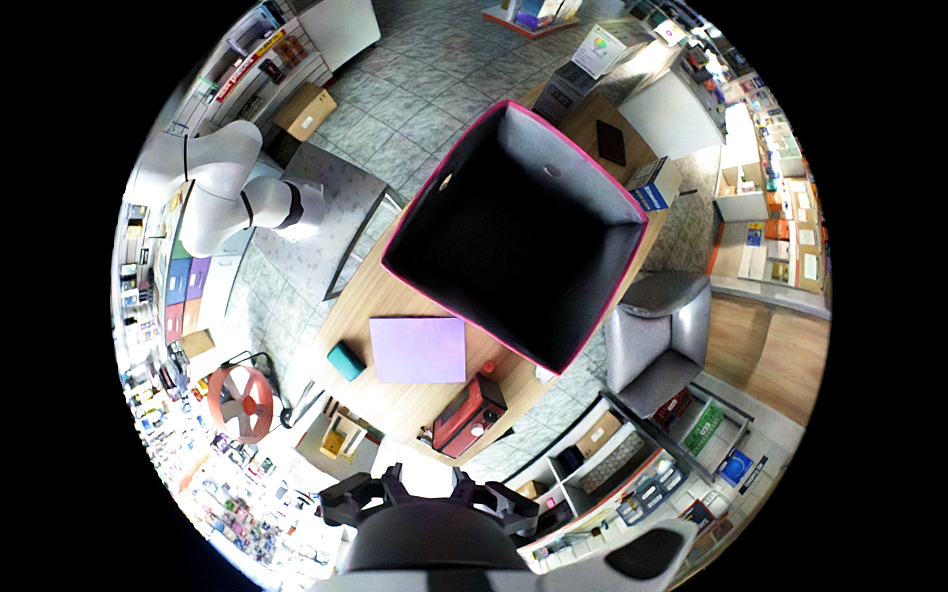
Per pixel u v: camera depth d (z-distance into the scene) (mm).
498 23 1097
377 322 517
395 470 146
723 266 1428
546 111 355
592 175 273
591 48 183
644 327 1088
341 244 538
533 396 595
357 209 529
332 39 662
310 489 938
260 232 499
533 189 429
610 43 148
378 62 1111
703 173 1509
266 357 1386
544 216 515
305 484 927
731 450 436
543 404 1645
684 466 807
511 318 542
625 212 292
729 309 1230
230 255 1029
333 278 553
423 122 1265
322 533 1294
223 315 1198
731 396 791
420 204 251
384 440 1578
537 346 374
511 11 869
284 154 1168
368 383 548
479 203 497
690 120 687
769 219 739
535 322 435
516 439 1679
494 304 533
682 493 641
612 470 1140
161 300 416
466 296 446
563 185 348
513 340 302
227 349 1325
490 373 572
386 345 527
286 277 1325
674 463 905
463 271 516
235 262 1122
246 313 1315
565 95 283
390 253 257
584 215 389
